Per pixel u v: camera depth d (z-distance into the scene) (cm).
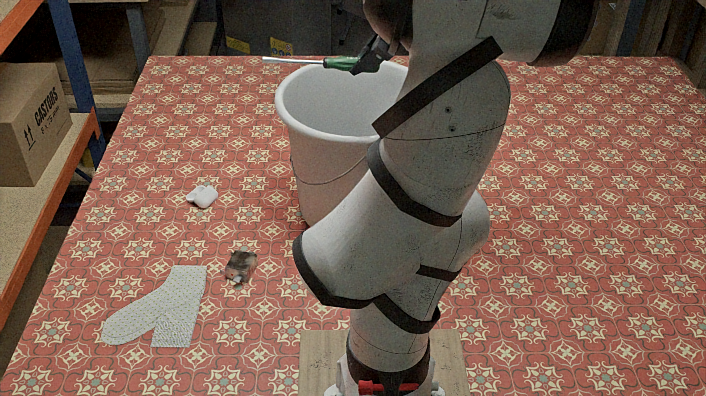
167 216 138.1
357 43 364.5
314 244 75.8
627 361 110.7
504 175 150.1
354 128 142.1
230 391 105.6
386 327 85.9
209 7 347.0
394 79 133.0
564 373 108.8
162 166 151.5
